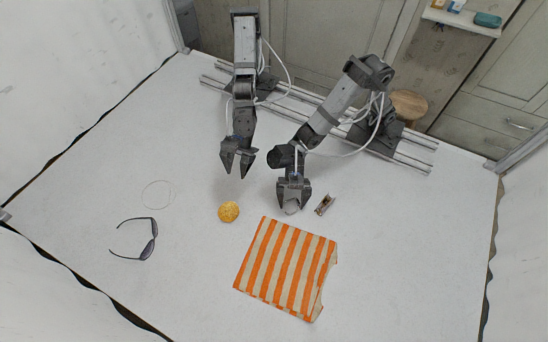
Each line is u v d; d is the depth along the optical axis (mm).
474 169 1059
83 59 1011
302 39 1963
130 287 831
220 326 781
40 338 347
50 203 971
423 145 1096
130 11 1096
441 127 1997
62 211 956
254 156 847
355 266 869
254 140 1122
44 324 403
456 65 1607
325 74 2104
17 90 863
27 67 866
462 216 959
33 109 927
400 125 1109
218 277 849
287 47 2074
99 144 1106
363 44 1786
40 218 942
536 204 804
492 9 1332
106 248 891
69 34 934
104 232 919
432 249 899
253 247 880
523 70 1491
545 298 641
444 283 845
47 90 948
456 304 814
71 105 1038
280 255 866
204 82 1272
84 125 1124
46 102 964
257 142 1117
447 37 1517
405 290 834
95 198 983
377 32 1674
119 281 840
